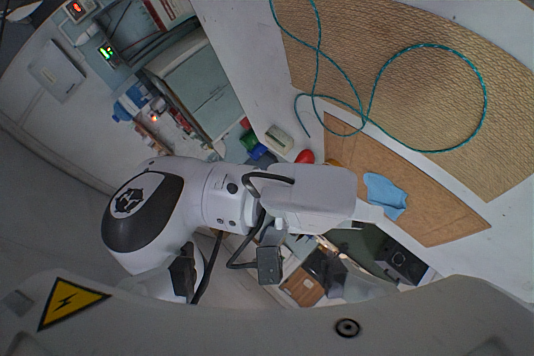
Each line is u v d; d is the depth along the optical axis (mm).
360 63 239
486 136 155
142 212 150
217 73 1778
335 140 460
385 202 475
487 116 139
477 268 316
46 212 895
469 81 134
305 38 270
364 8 164
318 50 266
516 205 154
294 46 301
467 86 140
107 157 1817
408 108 235
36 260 571
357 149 419
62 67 893
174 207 177
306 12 223
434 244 429
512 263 196
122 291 50
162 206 166
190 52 1455
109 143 1759
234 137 3293
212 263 190
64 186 1305
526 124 95
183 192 197
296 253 4401
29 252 547
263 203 153
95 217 1513
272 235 213
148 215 152
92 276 969
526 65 63
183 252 177
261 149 3551
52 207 994
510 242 188
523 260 164
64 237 950
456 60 131
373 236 1863
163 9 1183
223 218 207
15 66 506
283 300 3949
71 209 1229
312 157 600
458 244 339
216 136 2282
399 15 142
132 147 2025
